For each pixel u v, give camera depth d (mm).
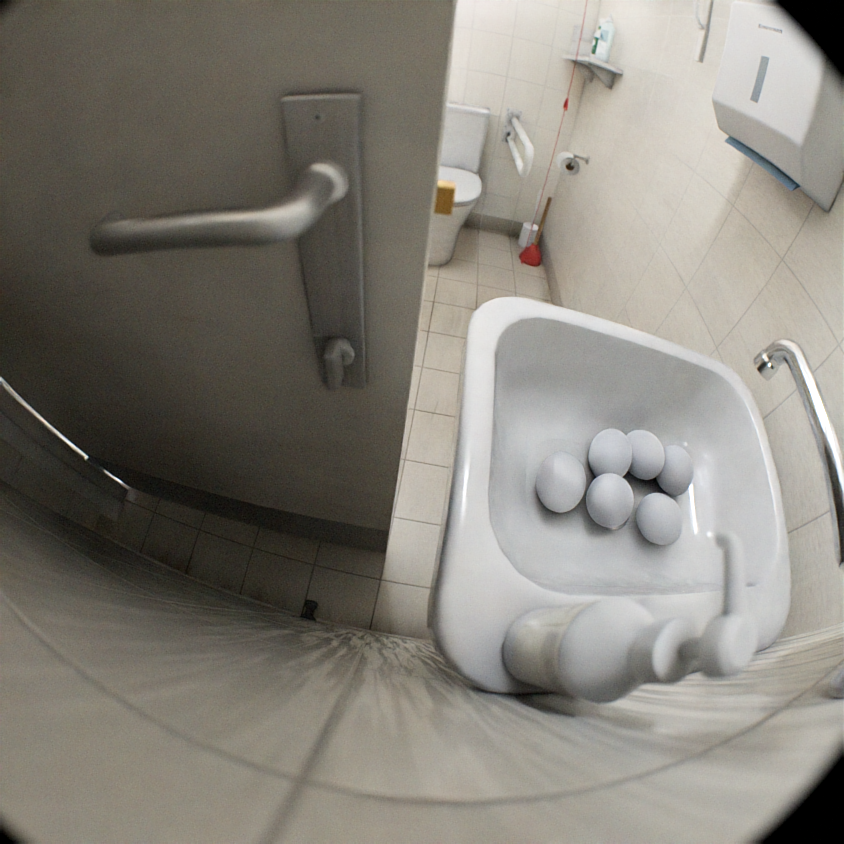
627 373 431
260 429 445
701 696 112
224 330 290
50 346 354
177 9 69
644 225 789
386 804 50
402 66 109
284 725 93
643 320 818
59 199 165
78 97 98
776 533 253
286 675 173
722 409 395
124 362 360
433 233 1559
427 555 1033
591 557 382
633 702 143
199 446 543
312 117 132
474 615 236
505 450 450
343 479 544
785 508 288
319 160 152
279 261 222
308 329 276
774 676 84
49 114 99
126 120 124
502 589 246
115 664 82
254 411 406
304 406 378
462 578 251
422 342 1473
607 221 1042
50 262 223
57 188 156
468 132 1388
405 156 151
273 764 61
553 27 847
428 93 120
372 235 197
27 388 512
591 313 1184
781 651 138
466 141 1434
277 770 58
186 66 102
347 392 343
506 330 396
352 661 292
